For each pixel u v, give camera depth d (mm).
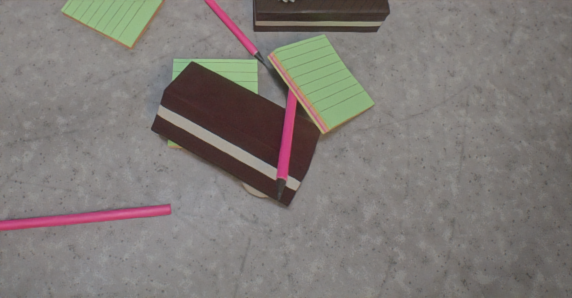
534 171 441
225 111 390
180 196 423
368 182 433
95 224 411
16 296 385
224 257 403
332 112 413
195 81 410
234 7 507
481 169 441
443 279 400
